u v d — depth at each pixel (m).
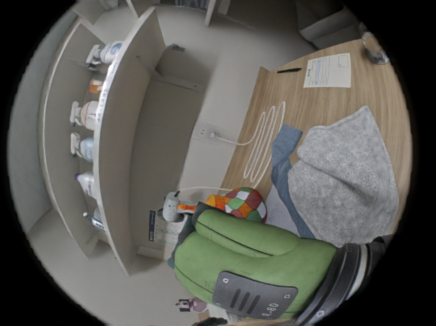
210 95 0.430
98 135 0.192
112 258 0.448
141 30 0.153
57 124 0.193
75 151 0.250
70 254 0.219
